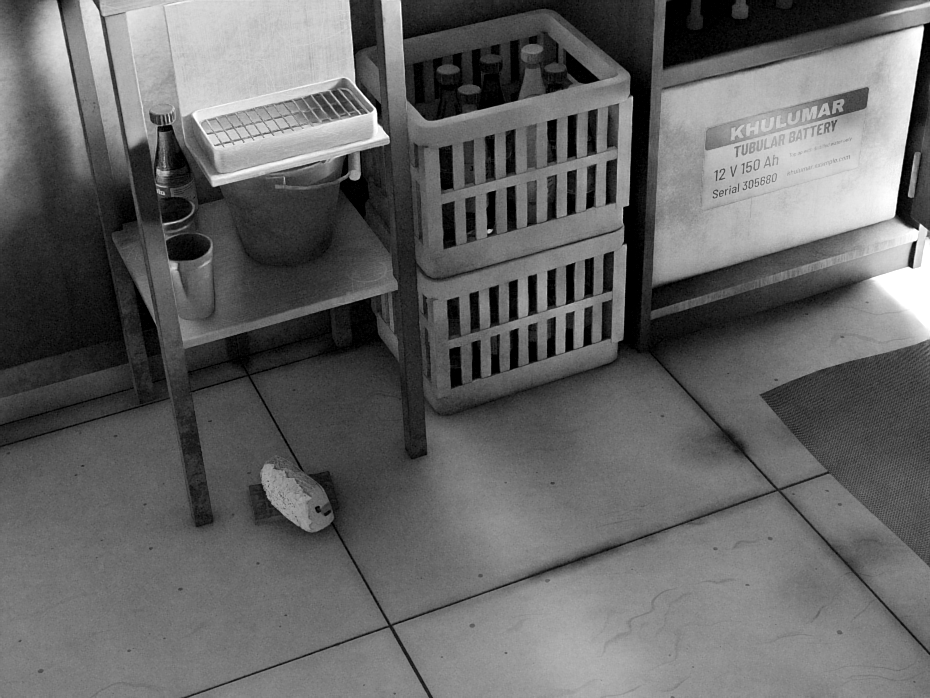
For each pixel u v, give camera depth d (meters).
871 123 2.528
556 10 2.443
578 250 2.343
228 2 1.811
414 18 2.346
